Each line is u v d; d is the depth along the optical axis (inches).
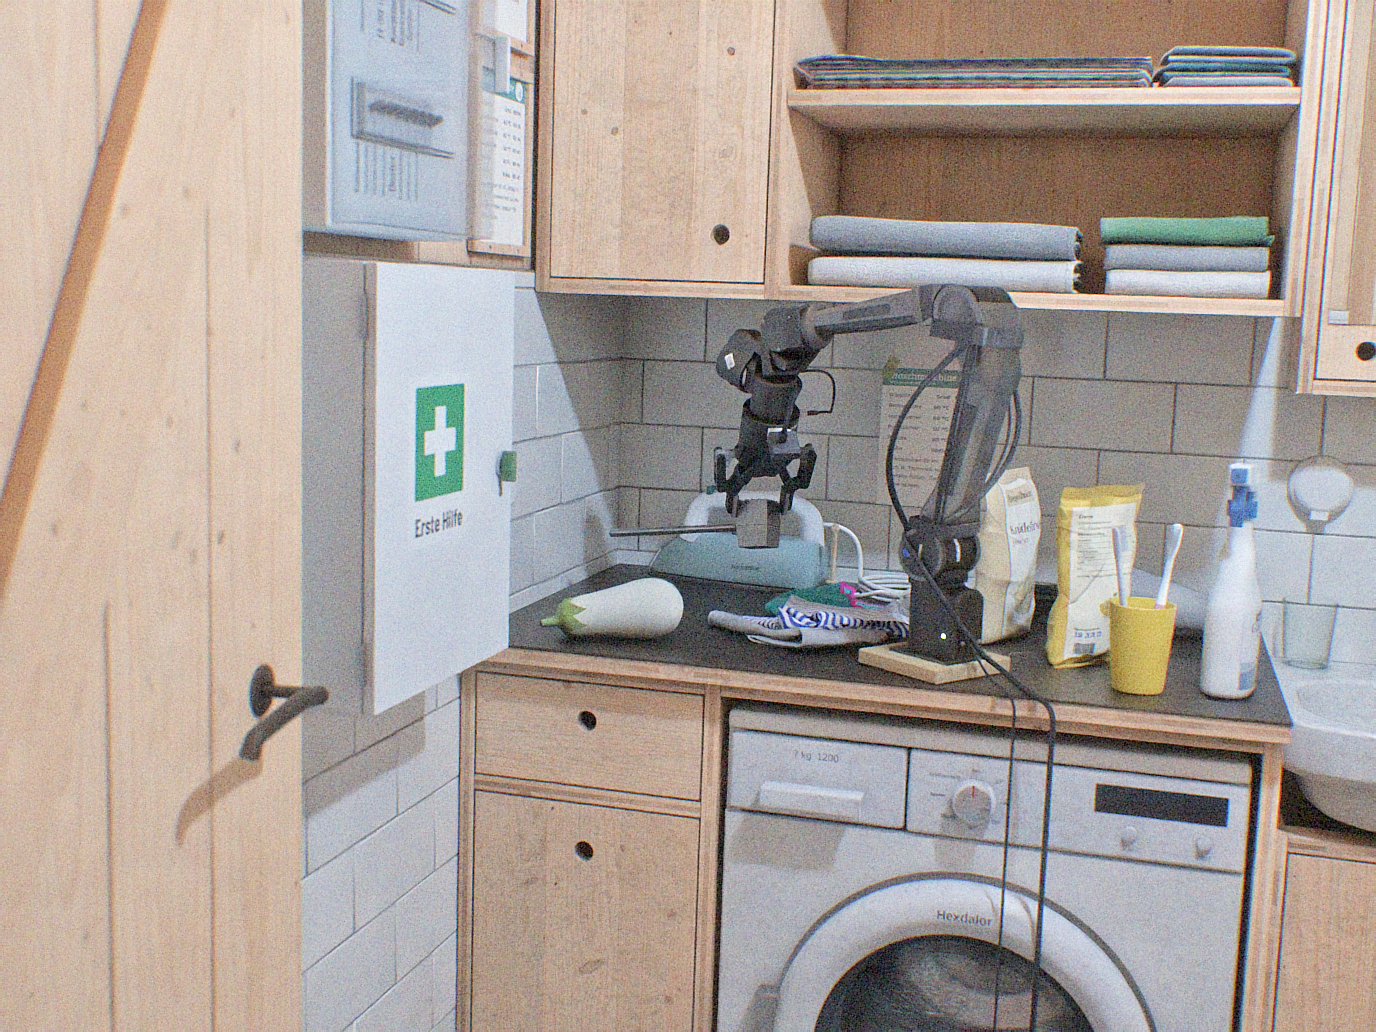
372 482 56.43
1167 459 88.70
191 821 45.95
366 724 67.47
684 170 79.29
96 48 38.93
